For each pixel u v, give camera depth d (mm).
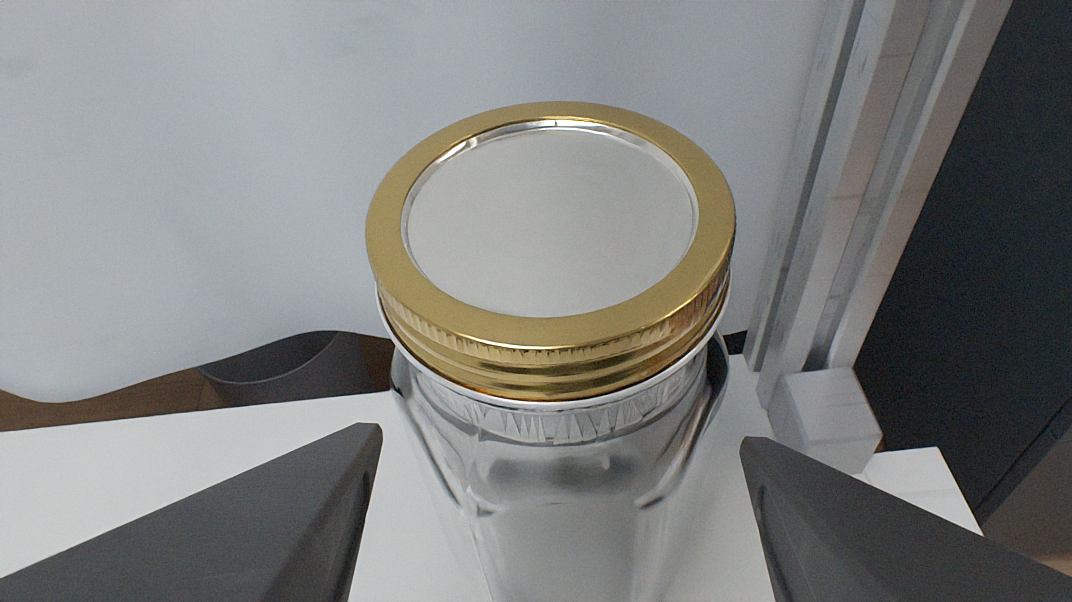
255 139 250
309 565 73
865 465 259
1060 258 687
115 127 237
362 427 107
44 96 223
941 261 883
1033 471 763
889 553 75
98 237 260
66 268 263
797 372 264
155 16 217
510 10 196
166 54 226
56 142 233
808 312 240
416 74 218
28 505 275
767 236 273
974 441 853
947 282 874
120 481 280
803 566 84
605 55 207
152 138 243
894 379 1028
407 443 284
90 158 240
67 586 63
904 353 993
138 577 64
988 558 74
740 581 242
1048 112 683
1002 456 804
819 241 216
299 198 267
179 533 73
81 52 218
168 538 72
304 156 249
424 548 255
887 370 1045
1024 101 713
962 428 874
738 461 271
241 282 295
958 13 167
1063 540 917
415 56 213
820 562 79
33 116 226
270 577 65
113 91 229
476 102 221
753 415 284
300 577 70
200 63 229
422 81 219
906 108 191
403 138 236
